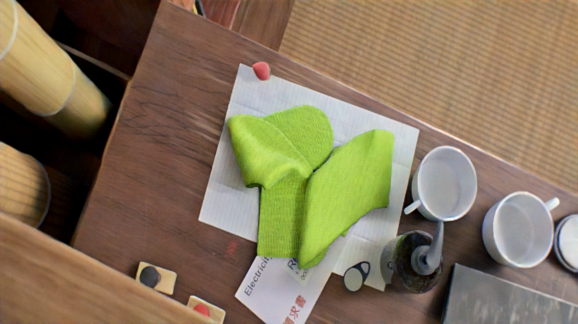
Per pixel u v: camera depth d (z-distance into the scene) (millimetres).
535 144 1618
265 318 871
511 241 885
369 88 1641
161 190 901
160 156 908
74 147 1568
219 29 935
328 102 918
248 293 876
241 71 925
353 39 1660
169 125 914
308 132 905
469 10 1671
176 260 886
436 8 1672
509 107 1632
